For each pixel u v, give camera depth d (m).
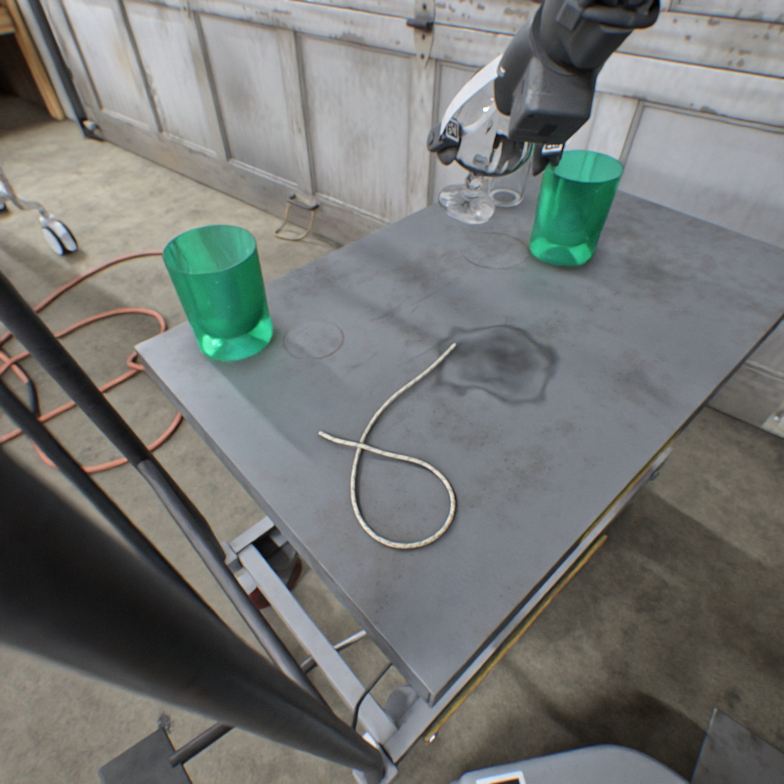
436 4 1.115
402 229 0.698
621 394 0.483
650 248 0.655
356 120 1.454
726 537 1.026
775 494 1.091
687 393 0.482
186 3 1.596
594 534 0.829
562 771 0.636
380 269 0.633
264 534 0.882
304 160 1.670
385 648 0.351
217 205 2.026
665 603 0.938
